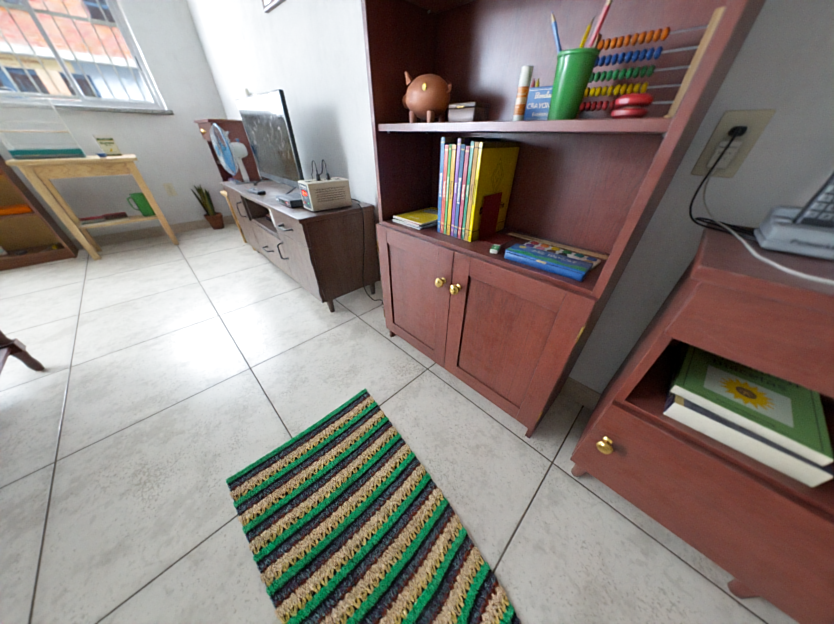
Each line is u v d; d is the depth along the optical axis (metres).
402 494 0.744
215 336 1.313
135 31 1.992
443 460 0.827
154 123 2.243
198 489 0.752
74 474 0.780
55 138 1.862
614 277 0.592
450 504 0.728
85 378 1.082
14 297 1.594
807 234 0.388
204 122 2.035
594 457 0.654
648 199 0.429
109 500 0.727
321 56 1.249
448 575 0.608
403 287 1.035
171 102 2.261
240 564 0.622
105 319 1.420
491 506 0.726
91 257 2.106
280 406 0.982
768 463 0.448
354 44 1.080
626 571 0.620
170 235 2.303
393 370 1.138
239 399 1.006
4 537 0.658
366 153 1.307
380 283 1.727
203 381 1.076
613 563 0.632
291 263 1.498
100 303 1.550
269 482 0.764
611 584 0.602
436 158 1.003
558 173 0.736
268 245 1.701
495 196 0.773
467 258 0.730
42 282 1.753
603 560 0.636
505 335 0.758
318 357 1.199
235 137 2.104
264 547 0.644
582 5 0.572
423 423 0.932
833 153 0.449
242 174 2.075
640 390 0.580
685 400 0.513
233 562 0.625
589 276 0.608
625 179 0.640
